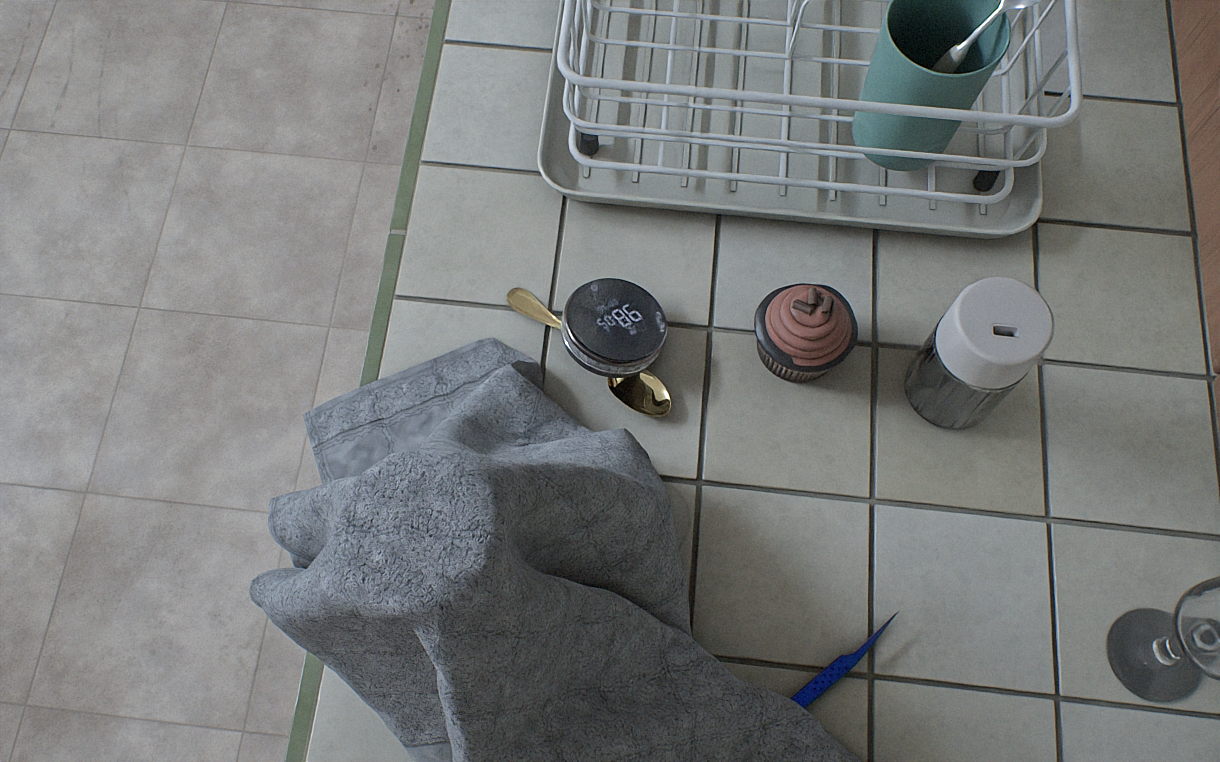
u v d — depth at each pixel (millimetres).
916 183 814
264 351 1757
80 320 1780
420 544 520
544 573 624
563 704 609
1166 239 799
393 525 522
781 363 728
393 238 807
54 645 1588
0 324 1779
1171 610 700
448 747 637
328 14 2005
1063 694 682
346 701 684
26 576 1625
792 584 708
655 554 646
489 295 788
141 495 1670
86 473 1684
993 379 663
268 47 1979
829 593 706
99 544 1642
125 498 1668
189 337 1767
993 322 652
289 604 550
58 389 1736
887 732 674
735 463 739
